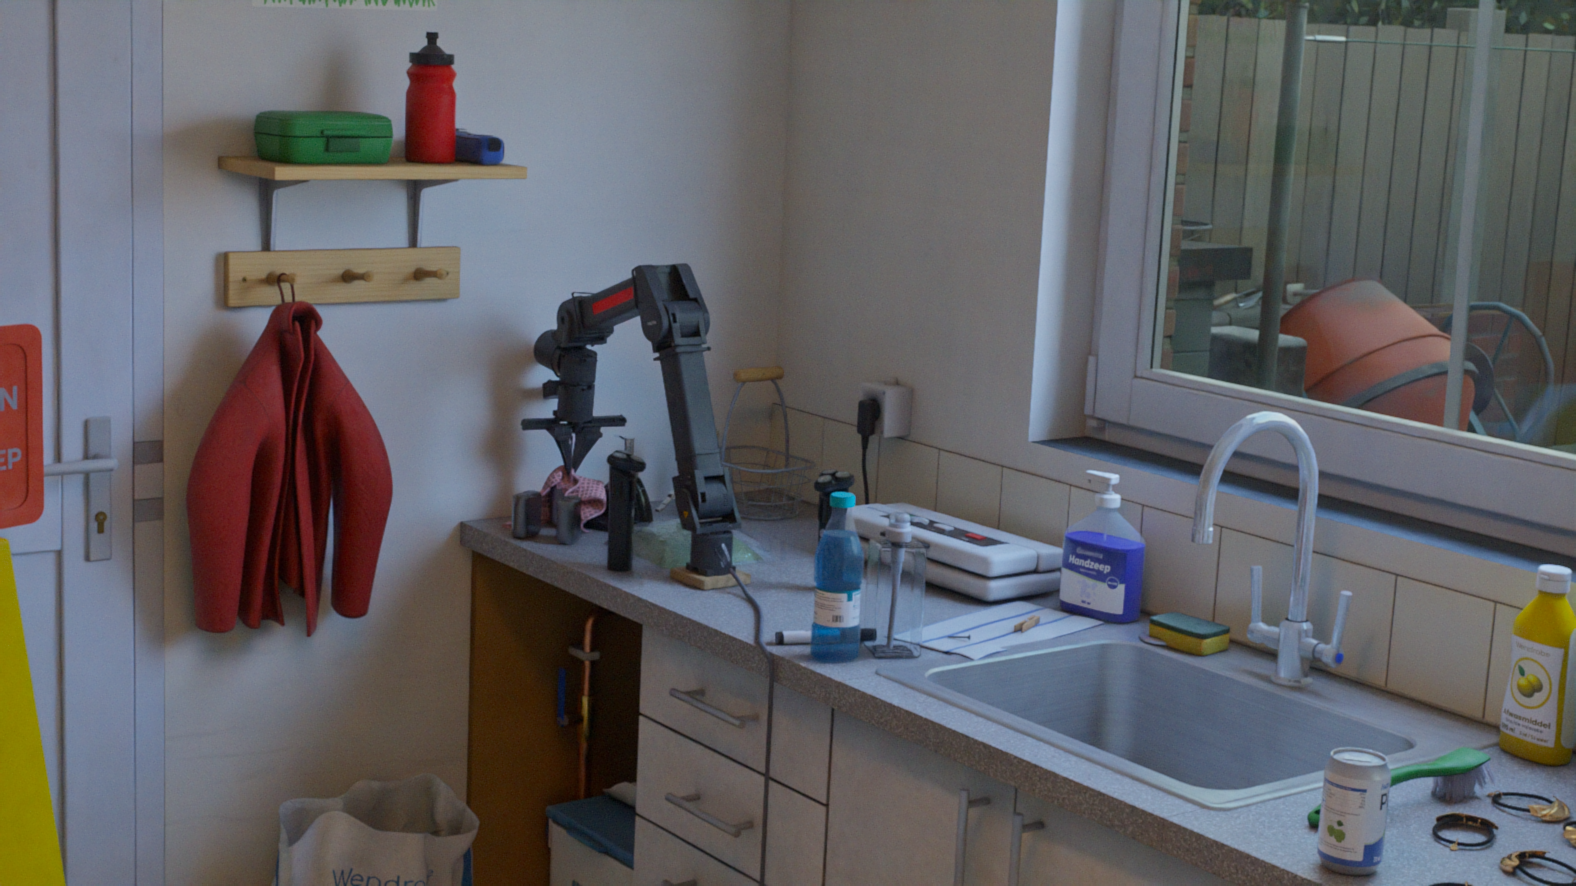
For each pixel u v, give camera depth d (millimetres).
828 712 2932
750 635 3037
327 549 3495
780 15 3824
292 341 3269
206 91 3253
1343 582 2962
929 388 3617
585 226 3669
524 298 3625
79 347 3198
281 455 3286
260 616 3370
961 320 3543
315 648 3512
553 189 3621
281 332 3284
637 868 3336
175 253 3268
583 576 3329
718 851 3161
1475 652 2802
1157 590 3234
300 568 3366
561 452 3602
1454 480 2932
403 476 3551
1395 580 2895
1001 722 2700
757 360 3922
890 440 3696
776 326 3933
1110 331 3416
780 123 3863
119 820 3358
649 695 3276
